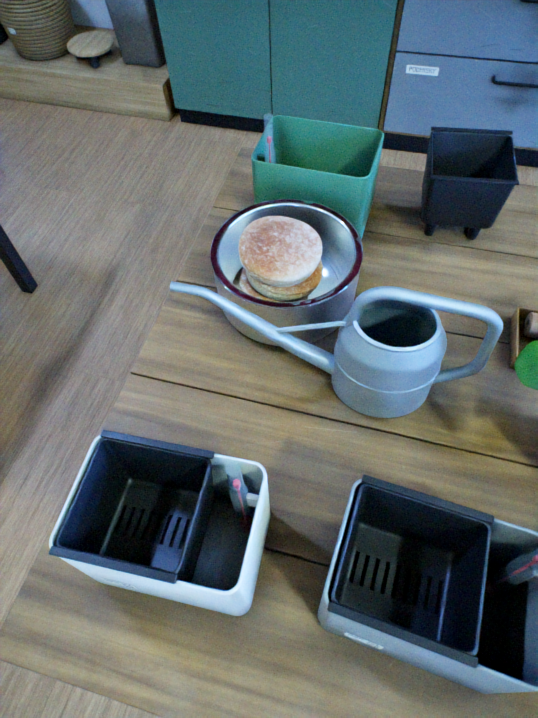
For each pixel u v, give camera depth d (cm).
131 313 172.0
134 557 51.2
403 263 77.0
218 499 57.7
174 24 192.5
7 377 159.9
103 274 182.3
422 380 56.6
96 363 161.4
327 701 47.6
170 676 49.1
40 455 145.0
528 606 44.5
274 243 63.2
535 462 59.2
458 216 74.3
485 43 170.1
